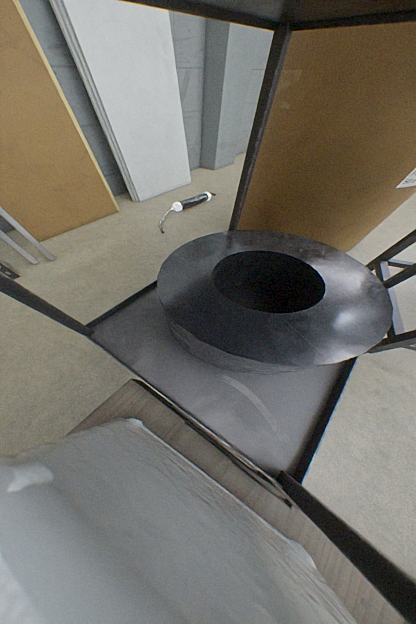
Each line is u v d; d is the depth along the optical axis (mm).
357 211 623
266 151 618
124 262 821
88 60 728
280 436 317
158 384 371
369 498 364
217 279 461
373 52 364
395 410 459
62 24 660
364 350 261
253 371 335
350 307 308
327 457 403
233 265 445
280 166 601
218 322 290
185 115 1253
